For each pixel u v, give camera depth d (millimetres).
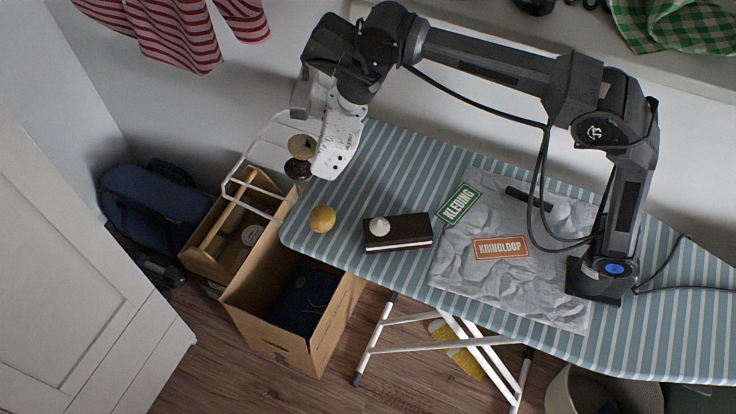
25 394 1004
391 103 1147
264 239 1471
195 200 1722
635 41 627
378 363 1660
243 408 1576
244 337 1565
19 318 934
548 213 964
